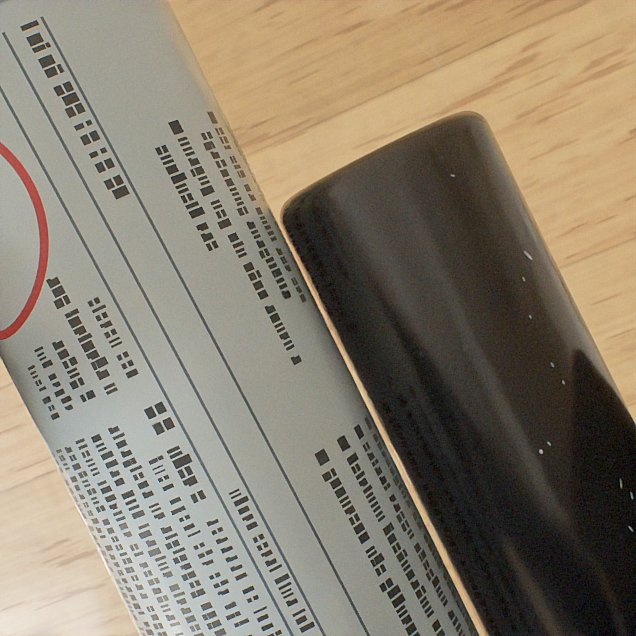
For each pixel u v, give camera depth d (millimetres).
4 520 243
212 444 102
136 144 102
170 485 103
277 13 196
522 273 110
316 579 103
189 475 102
